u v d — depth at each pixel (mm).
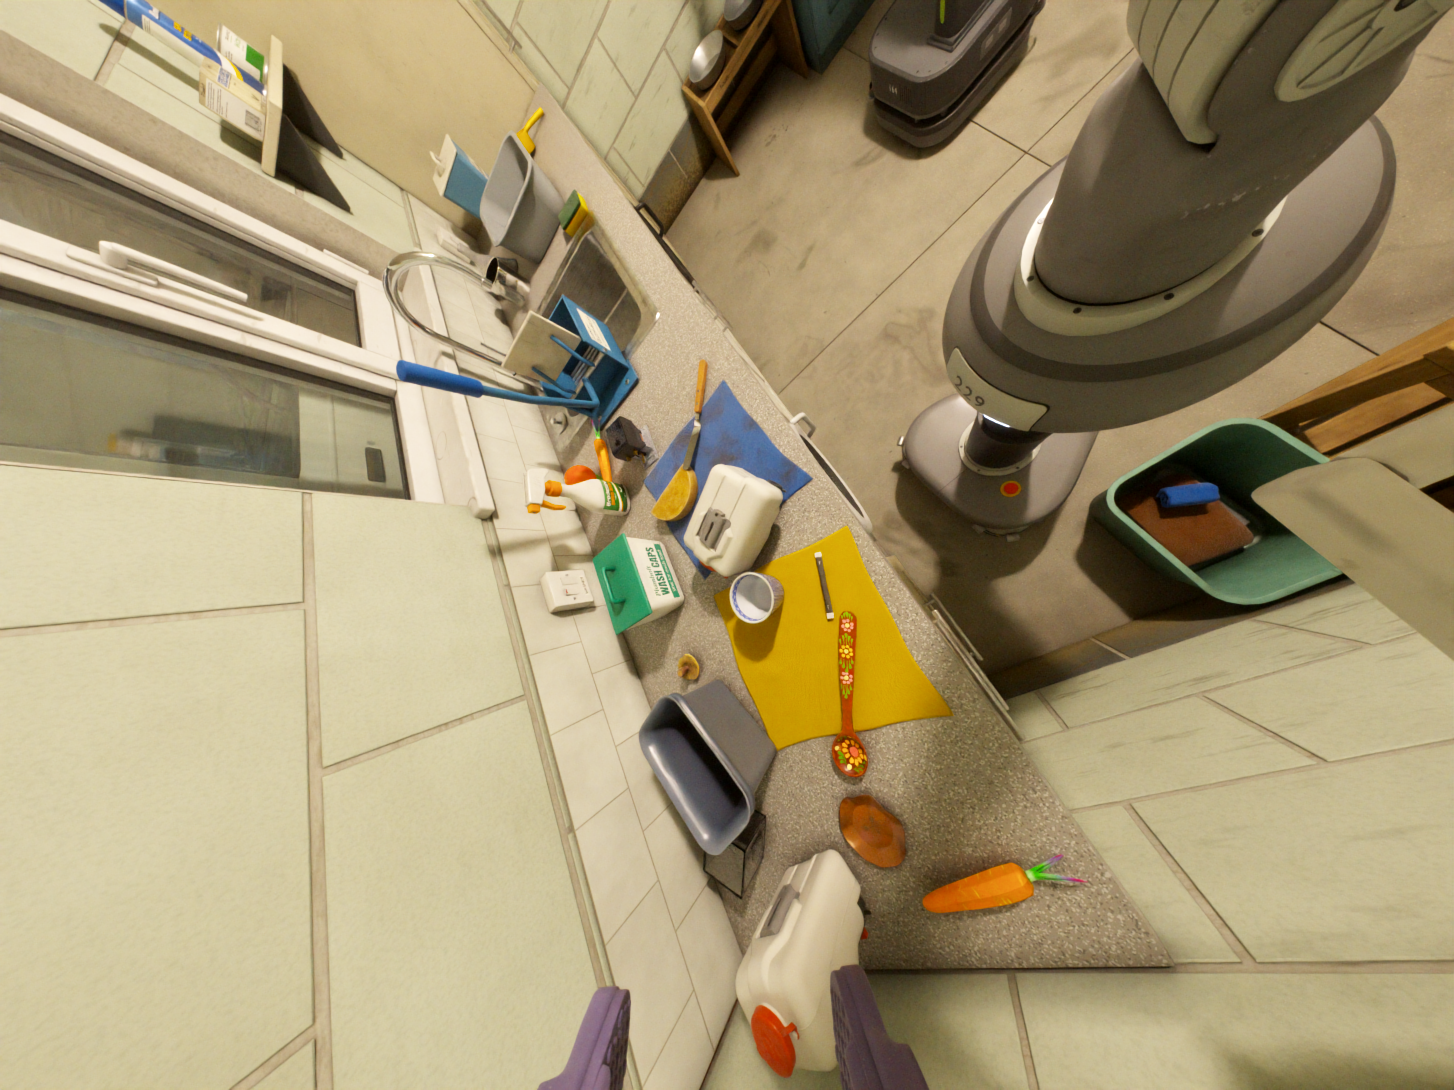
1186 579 791
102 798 279
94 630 317
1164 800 464
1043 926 368
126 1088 233
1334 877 320
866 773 473
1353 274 266
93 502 356
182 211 701
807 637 527
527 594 649
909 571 1259
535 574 686
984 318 377
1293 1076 244
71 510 344
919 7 1097
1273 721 485
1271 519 811
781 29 1500
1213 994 295
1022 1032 336
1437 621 62
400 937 343
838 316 1451
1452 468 60
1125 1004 316
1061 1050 311
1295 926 306
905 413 1291
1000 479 918
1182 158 198
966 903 382
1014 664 1083
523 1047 360
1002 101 1168
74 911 251
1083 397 347
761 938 404
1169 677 671
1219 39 150
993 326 370
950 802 419
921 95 1118
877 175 1388
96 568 336
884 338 1345
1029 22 1051
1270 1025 267
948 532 1197
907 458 1063
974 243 1194
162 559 368
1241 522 810
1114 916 341
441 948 357
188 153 699
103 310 534
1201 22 155
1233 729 505
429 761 429
